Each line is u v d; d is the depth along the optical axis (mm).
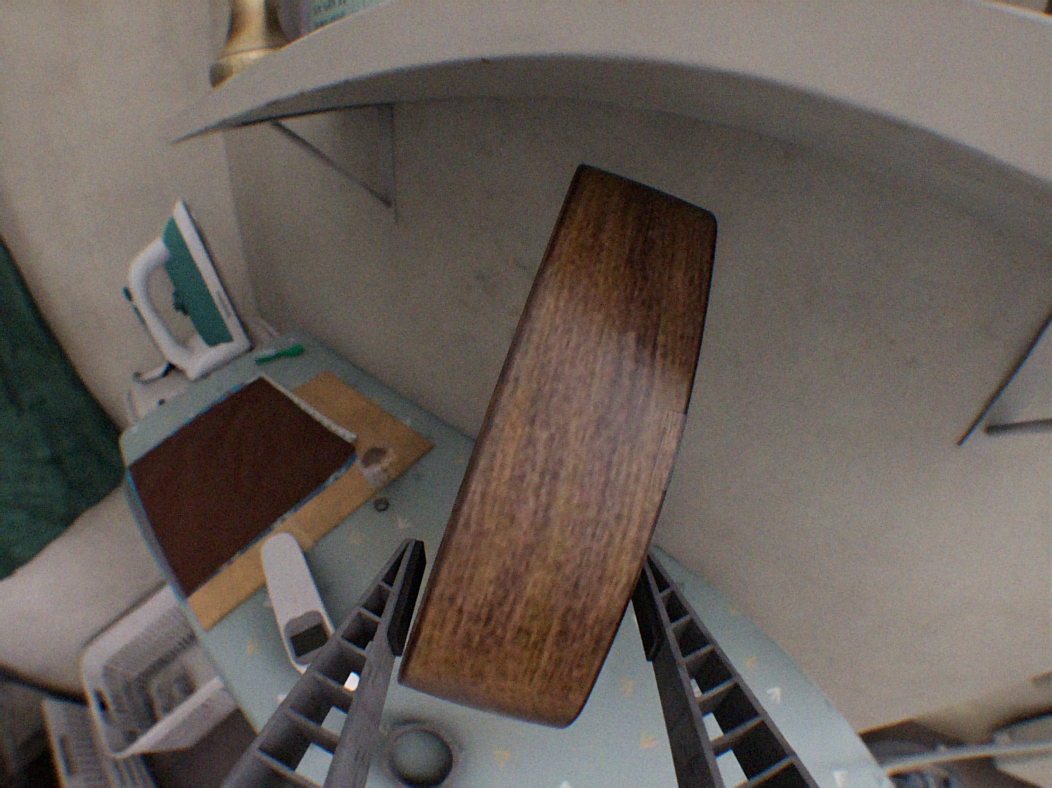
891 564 227
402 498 369
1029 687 377
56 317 418
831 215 171
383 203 369
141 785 419
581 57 57
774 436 260
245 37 155
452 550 82
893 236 151
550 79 98
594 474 87
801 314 210
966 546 175
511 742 206
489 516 84
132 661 639
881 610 246
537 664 77
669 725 58
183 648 782
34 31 212
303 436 410
